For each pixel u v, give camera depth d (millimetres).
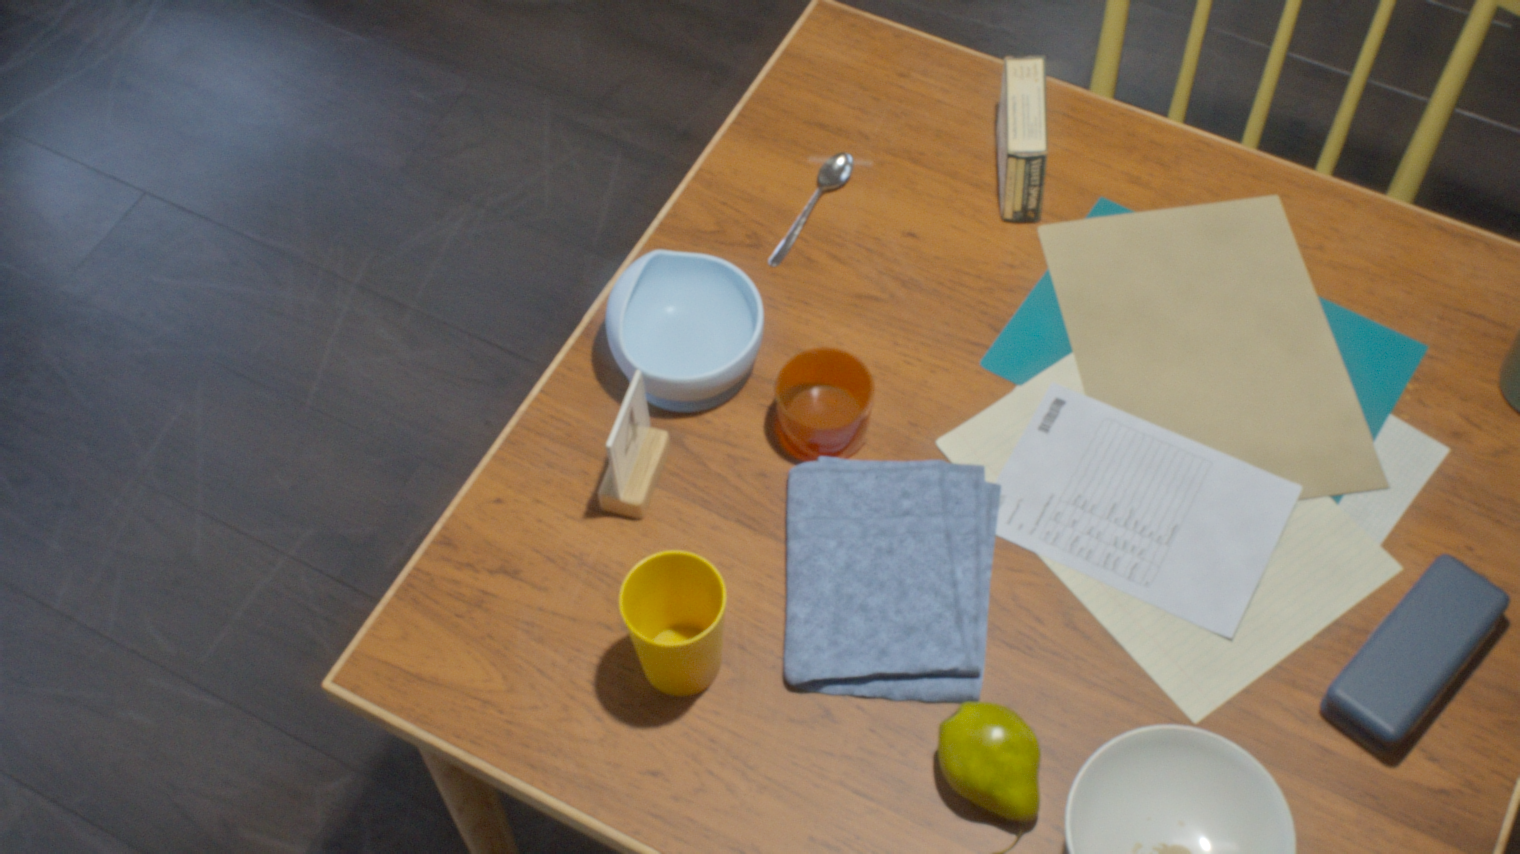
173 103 2712
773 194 1612
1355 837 1276
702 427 1481
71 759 2145
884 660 1340
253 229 2575
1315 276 1542
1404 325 1511
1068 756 1316
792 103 1670
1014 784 1264
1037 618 1377
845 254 1573
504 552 1425
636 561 1416
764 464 1460
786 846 1287
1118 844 1267
